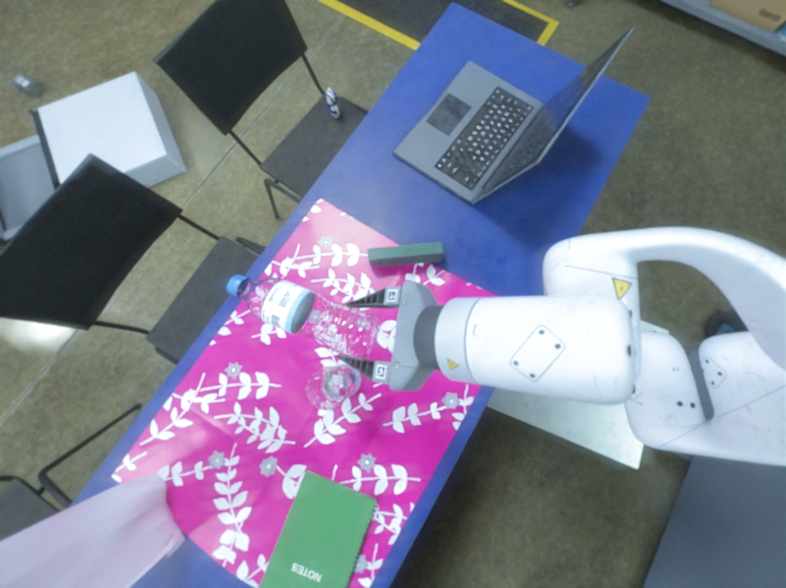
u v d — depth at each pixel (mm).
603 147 754
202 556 568
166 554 568
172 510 582
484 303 246
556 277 266
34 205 1497
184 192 1538
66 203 686
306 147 1091
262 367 638
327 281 678
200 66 812
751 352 371
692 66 1720
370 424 616
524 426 1319
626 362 178
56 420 1312
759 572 733
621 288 243
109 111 1479
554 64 805
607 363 178
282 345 648
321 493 580
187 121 1624
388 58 1718
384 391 629
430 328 266
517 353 209
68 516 429
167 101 1649
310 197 721
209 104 868
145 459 601
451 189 713
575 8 1802
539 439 1309
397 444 608
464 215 714
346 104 1130
